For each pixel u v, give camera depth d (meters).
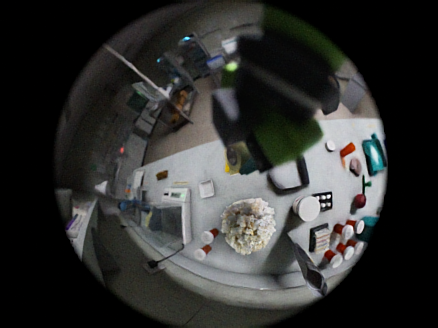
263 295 0.102
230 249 0.293
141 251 0.292
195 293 0.130
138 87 2.834
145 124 2.942
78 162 0.830
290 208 0.256
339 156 0.196
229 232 0.235
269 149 0.055
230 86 0.061
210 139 1.699
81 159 0.937
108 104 1.645
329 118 0.817
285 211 0.261
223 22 0.931
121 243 0.271
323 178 0.221
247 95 0.050
